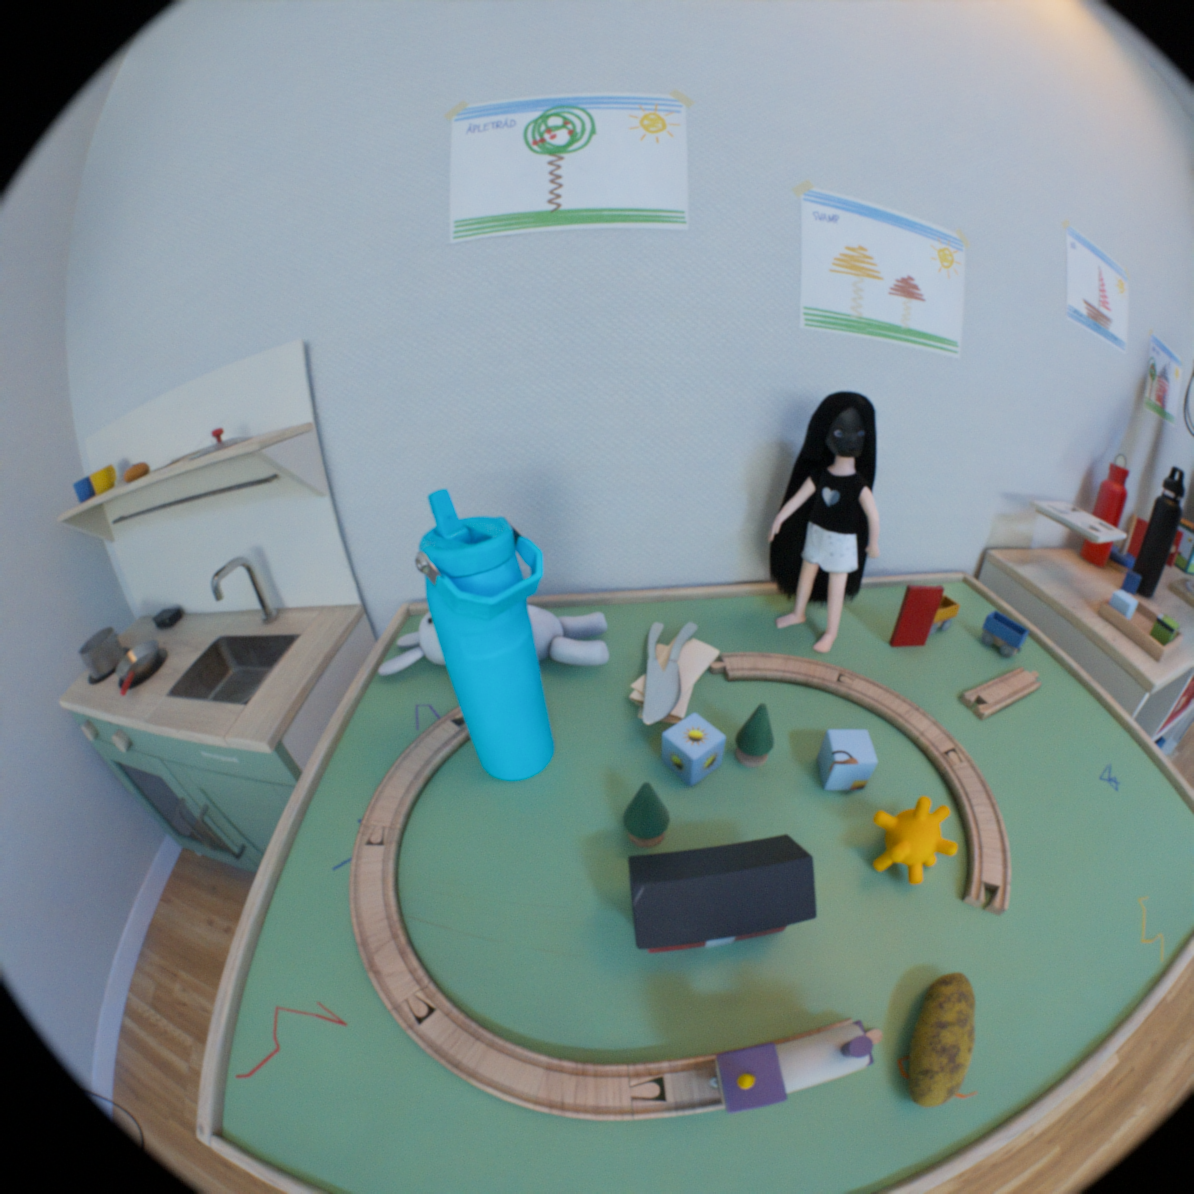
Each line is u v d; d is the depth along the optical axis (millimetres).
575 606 650
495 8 217
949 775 340
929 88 286
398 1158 81
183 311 358
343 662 559
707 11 245
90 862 289
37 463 272
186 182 236
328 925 227
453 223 400
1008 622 511
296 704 429
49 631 328
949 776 340
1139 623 435
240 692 509
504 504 594
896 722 415
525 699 343
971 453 611
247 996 148
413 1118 113
